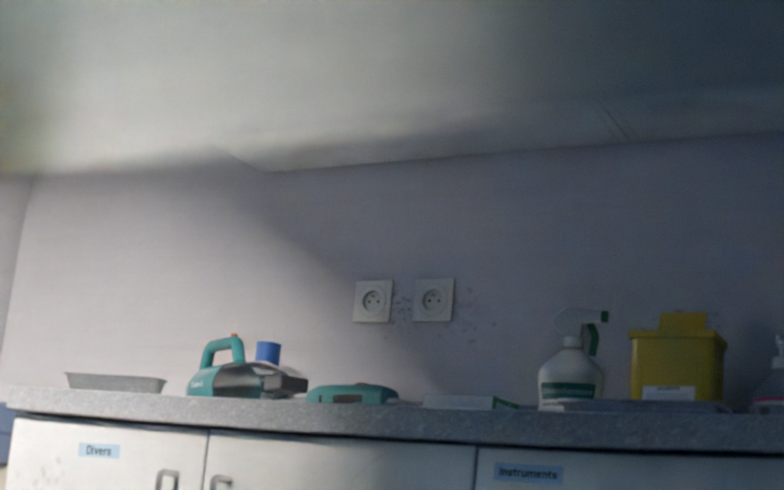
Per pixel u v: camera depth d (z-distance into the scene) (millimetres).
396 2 119
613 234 1835
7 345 2514
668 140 1829
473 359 1904
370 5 120
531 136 1883
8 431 2407
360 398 1423
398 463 1272
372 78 141
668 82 131
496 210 1960
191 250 2297
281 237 2186
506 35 124
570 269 1858
